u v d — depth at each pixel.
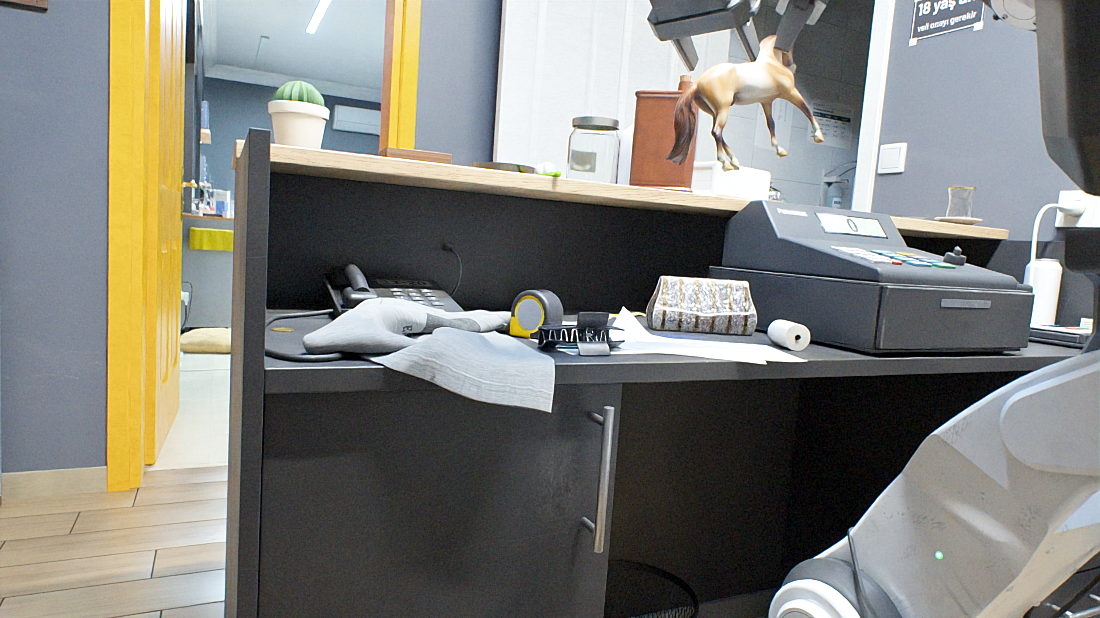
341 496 0.693
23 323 2.063
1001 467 0.480
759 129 3.174
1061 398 0.440
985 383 1.291
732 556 1.673
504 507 0.774
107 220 2.124
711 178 1.348
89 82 2.062
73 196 2.079
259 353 0.629
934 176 1.863
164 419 2.681
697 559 1.625
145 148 2.189
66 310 2.106
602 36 2.552
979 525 0.515
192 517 2.056
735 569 1.682
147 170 2.265
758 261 1.234
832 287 1.069
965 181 1.785
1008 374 1.254
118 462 2.201
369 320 0.734
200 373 3.950
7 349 2.054
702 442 1.589
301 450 0.670
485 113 2.602
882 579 0.594
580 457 0.809
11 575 1.665
